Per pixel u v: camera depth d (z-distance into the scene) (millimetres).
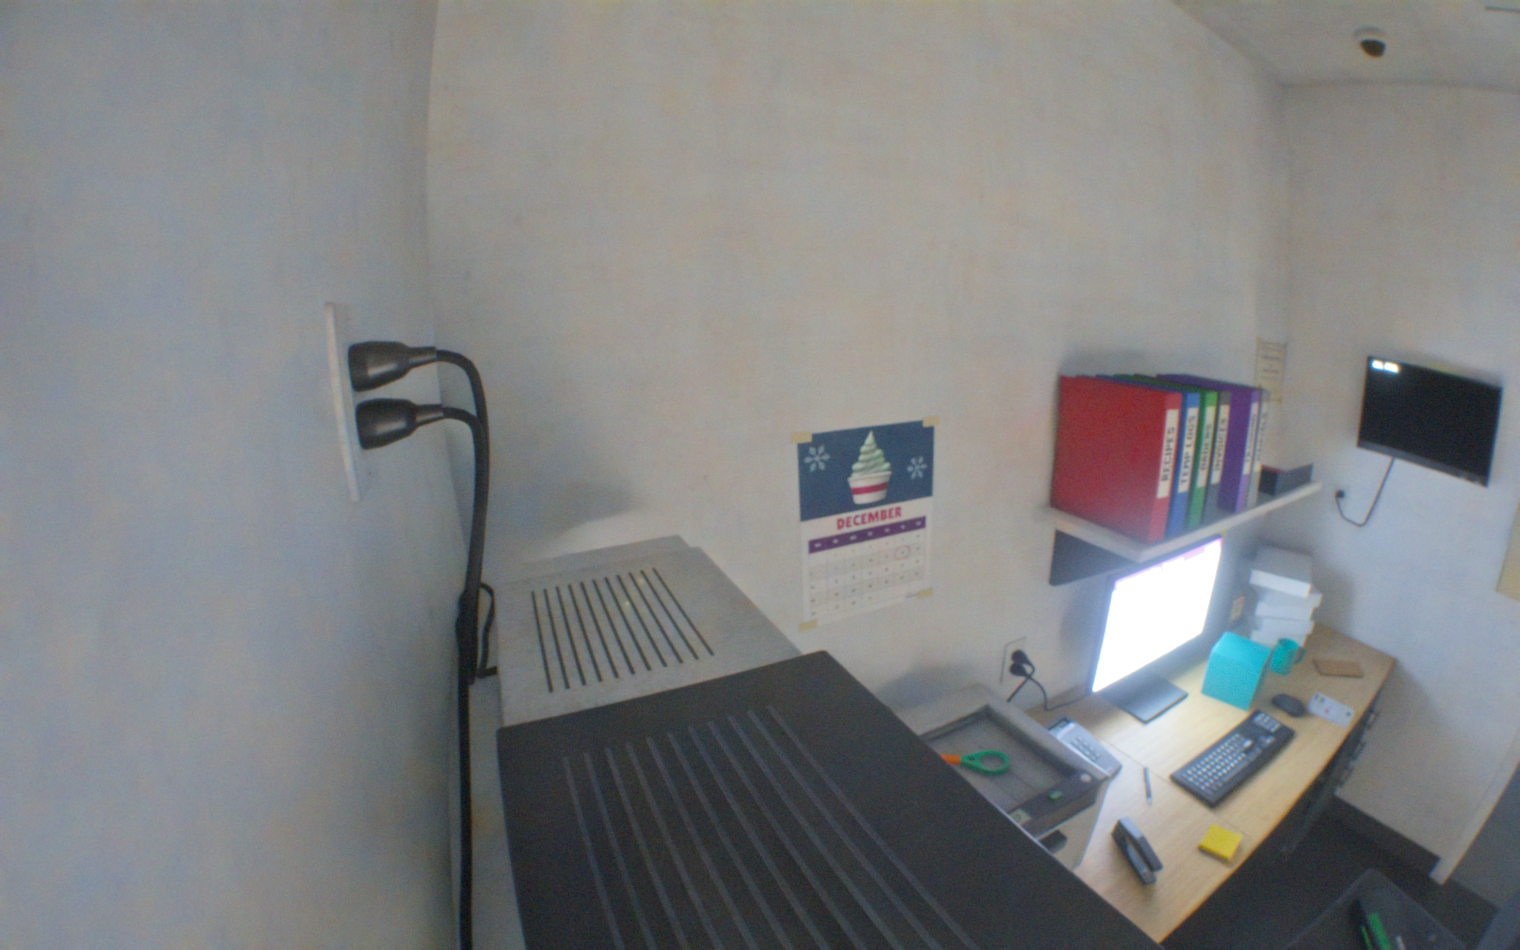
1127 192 1219
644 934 206
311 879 133
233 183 131
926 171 985
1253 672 1388
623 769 302
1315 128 1408
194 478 119
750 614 514
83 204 54
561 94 699
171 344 105
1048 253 1159
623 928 208
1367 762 1615
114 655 71
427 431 613
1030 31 983
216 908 78
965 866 238
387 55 337
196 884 75
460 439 789
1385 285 1377
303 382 223
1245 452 1226
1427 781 1363
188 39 74
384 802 231
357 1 224
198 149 101
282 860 120
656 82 750
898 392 1092
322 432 248
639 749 318
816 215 926
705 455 966
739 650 460
